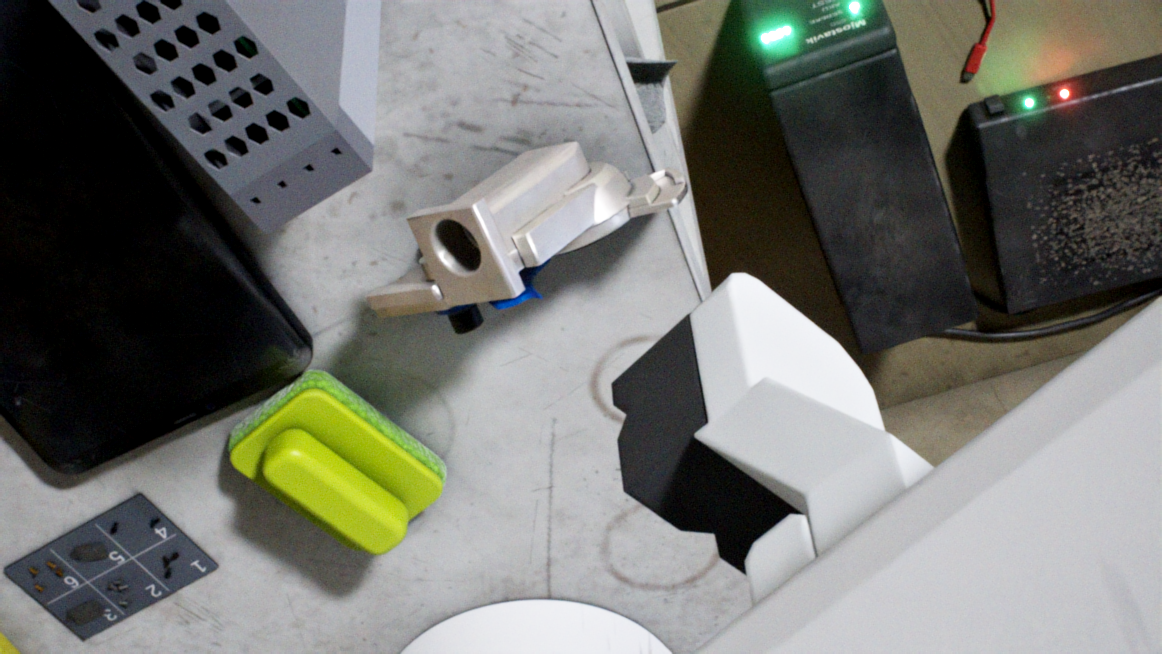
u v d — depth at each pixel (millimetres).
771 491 154
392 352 774
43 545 823
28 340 746
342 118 576
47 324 743
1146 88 1550
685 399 154
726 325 155
